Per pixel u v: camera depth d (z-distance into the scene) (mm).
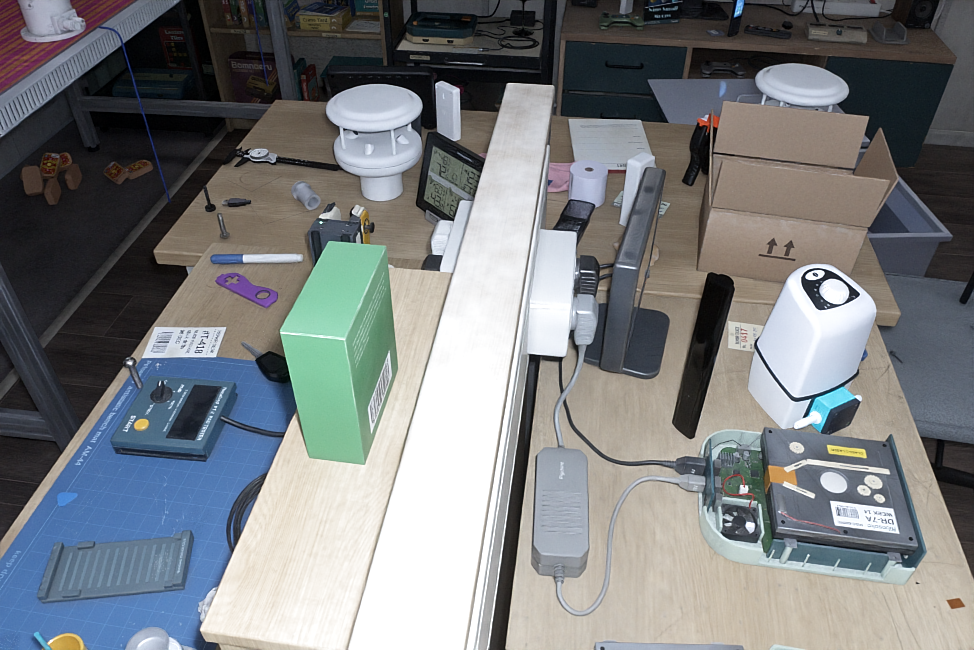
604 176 1281
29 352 1473
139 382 917
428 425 506
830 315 820
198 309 1039
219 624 467
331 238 962
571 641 713
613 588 755
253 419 885
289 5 2862
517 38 2782
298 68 2987
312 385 514
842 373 875
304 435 550
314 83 3098
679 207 1315
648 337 1025
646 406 943
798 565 768
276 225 1271
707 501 796
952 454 1844
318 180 1384
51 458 1833
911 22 2613
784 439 834
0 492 1755
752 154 1209
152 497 800
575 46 2597
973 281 1505
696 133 1315
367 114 1198
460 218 890
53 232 2585
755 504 809
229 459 840
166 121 3071
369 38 2824
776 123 1177
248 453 847
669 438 904
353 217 987
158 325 1014
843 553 750
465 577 421
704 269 1169
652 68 2610
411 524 447
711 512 817
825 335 817
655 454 885
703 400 859
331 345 487
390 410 605
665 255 1206
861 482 788
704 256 1154
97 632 685
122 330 2196
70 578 719
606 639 714
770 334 883
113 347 2140
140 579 719
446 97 1446
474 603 430
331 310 502
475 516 451
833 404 869
